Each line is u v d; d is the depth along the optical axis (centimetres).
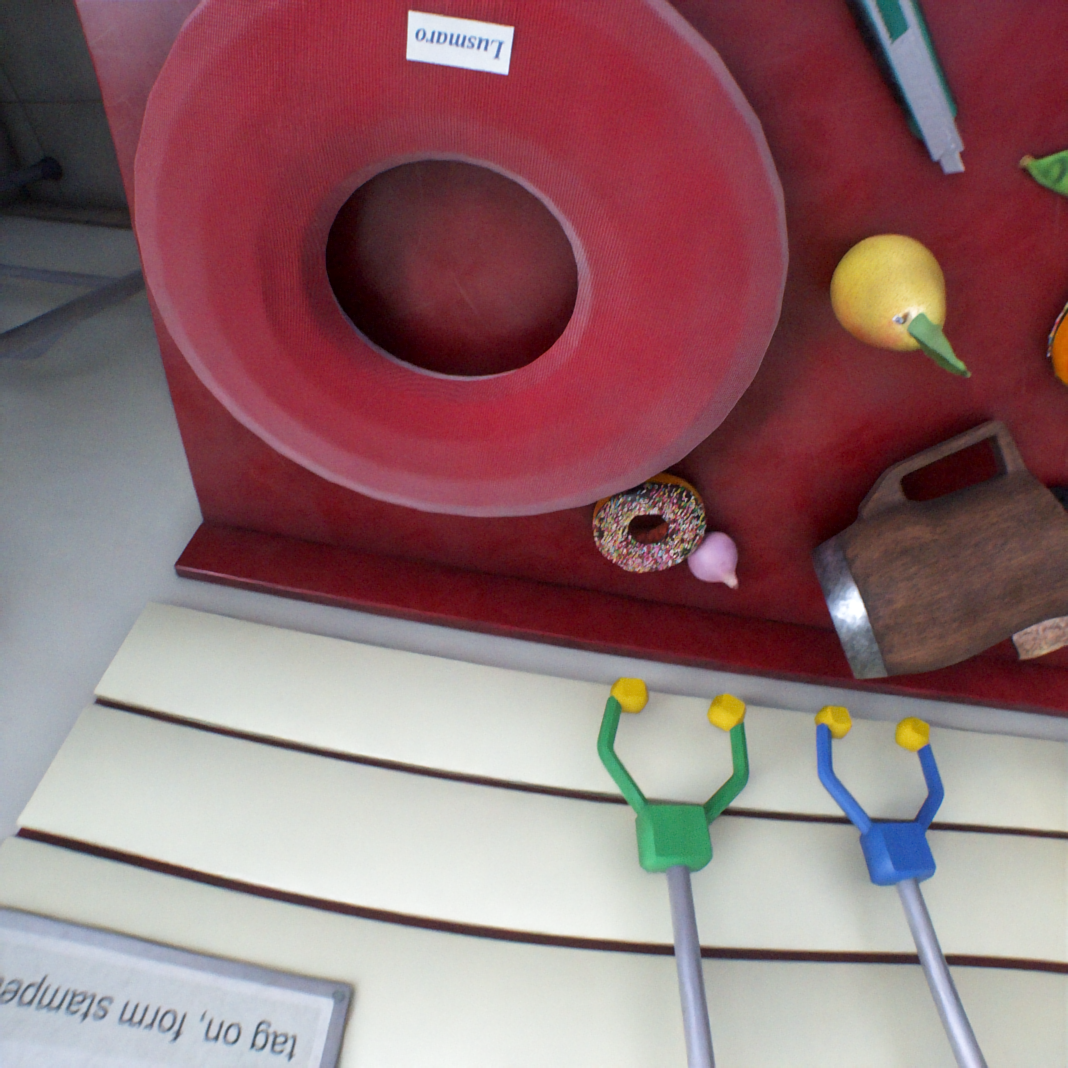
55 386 67.4
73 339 75.5
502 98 23.9
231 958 30.3
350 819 37.4
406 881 35.3
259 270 30.5
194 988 28.5
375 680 45.0
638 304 30.4
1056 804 45.7
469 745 42.6
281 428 37.6
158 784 36.3
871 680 53.5
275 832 35.8
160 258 30.0
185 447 47.9
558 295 37.1
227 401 37.3
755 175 26.1
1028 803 45.4
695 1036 28.0
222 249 29.3
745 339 31.5
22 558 48.9
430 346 40.3
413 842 37.1
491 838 38.1
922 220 31.1
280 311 32.6
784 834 41.1
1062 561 34.1
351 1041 28.6
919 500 45.3
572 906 35.8
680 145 24.7
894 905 38.1
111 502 55.6
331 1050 27.8
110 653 44.4
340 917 33.1
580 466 37.7
